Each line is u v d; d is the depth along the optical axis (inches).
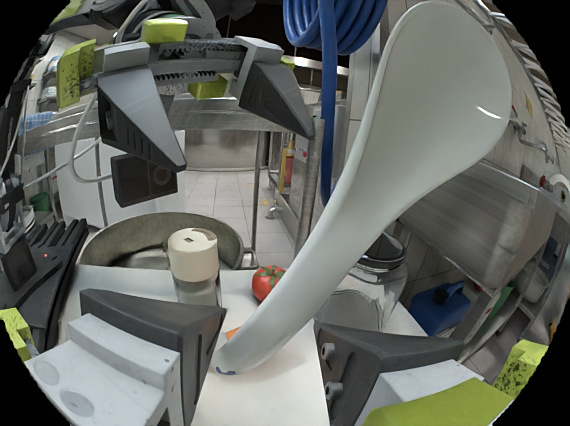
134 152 2.91
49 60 35.96
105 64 2.39
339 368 2.09
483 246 10.62
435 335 17.57
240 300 12.26
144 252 38.55
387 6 14.00
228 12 5.84
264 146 159.28
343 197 2.91
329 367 2.40
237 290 13.02
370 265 8.60
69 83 2.18
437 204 15.06
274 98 4.61
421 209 16.85
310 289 2.99
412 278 28.91
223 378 7.51
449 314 17.10
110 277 11.71
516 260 8.87
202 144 140.53
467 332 11.26
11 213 4.77
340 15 13.18
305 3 20.29
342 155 25.09
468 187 11.98
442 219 14.55
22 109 3.64
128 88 2.60
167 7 4.83
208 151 142.52
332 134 17.55
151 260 36.70
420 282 30.02
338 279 3.09
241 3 5.44
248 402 6.58
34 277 6.42
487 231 10.36
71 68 1.98
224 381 7.37
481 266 10.61
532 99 24.47
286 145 272.71
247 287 13.38
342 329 2.82
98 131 10.99
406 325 10.71
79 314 8.07
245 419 5.81
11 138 3.80
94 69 2.91
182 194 57.84
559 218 17.91
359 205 3.10
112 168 6.93
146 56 2.90
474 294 19.43
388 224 3.12
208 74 4.85
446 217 14.14
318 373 8.16
